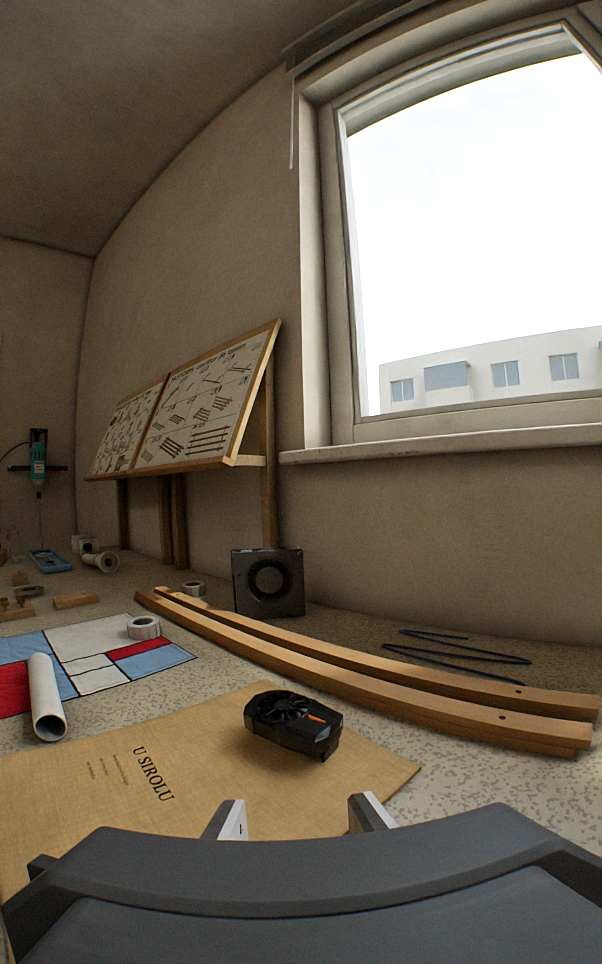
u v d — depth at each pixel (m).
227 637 0.461
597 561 0.379
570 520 0.403
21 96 0.557
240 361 0.715
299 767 0.231
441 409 0.607
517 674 0.345
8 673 0.314
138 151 1.063
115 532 1.358
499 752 0.227
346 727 0.283
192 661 0.419
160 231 1.149
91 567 0.925
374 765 0.230
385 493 0.579
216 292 0.875
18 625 0.462
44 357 1.630
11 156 0.819
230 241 0.843
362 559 0.609
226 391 0.700
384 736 0.271
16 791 0.149
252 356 0.691
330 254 0.738
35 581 0.732
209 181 0.939
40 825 0.128
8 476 1.497
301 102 0.690
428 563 0.533
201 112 0.925
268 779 0.217
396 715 0.300
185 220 1.020
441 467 0.518
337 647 0.426
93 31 0.425
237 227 0.826
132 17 0.423
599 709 0.246
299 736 0.234
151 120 0.910
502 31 0.373
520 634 0.441
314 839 0.052
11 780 0.158
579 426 0.359
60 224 1.392
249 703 0.275
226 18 0.512
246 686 0.358
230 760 0.236
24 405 1.559
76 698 0.300
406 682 0.346
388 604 0.577
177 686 0.355
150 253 1.192
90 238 1.589
